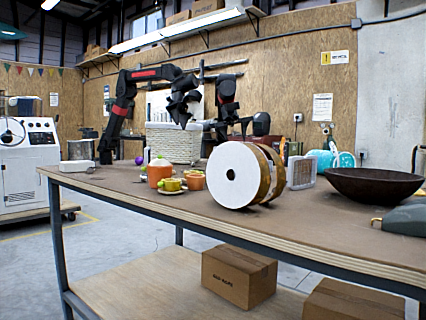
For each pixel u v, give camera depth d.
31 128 2.677
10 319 1.288
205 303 1.207
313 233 0.453
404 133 2.496
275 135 3.130
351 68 2.769
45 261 1.937
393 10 2.434
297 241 0.423
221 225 0.518
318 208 0.609
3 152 2.382
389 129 2.587
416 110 2.401
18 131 2.561
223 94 0.967
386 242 0.407
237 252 1.343
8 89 5.191
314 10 2.944
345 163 1.006
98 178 0.934
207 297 1.254
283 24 3.204
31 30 5.454
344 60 2.803
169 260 1.614
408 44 2.383
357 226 0.488
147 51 4.849
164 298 1.236
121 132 4.389
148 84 4.574
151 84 4.614
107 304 1.164
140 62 5.000
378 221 0.514
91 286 1.299
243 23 3.556
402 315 0.866
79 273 1.816
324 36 2.912
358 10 2.636
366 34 2.621
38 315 1.317
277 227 0.480
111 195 0.766
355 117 2.794
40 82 5.701
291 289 1.347
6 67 5.096
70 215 2.867
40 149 2.664
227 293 1.231
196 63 4.132
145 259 1.619
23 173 2.538
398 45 2.438
